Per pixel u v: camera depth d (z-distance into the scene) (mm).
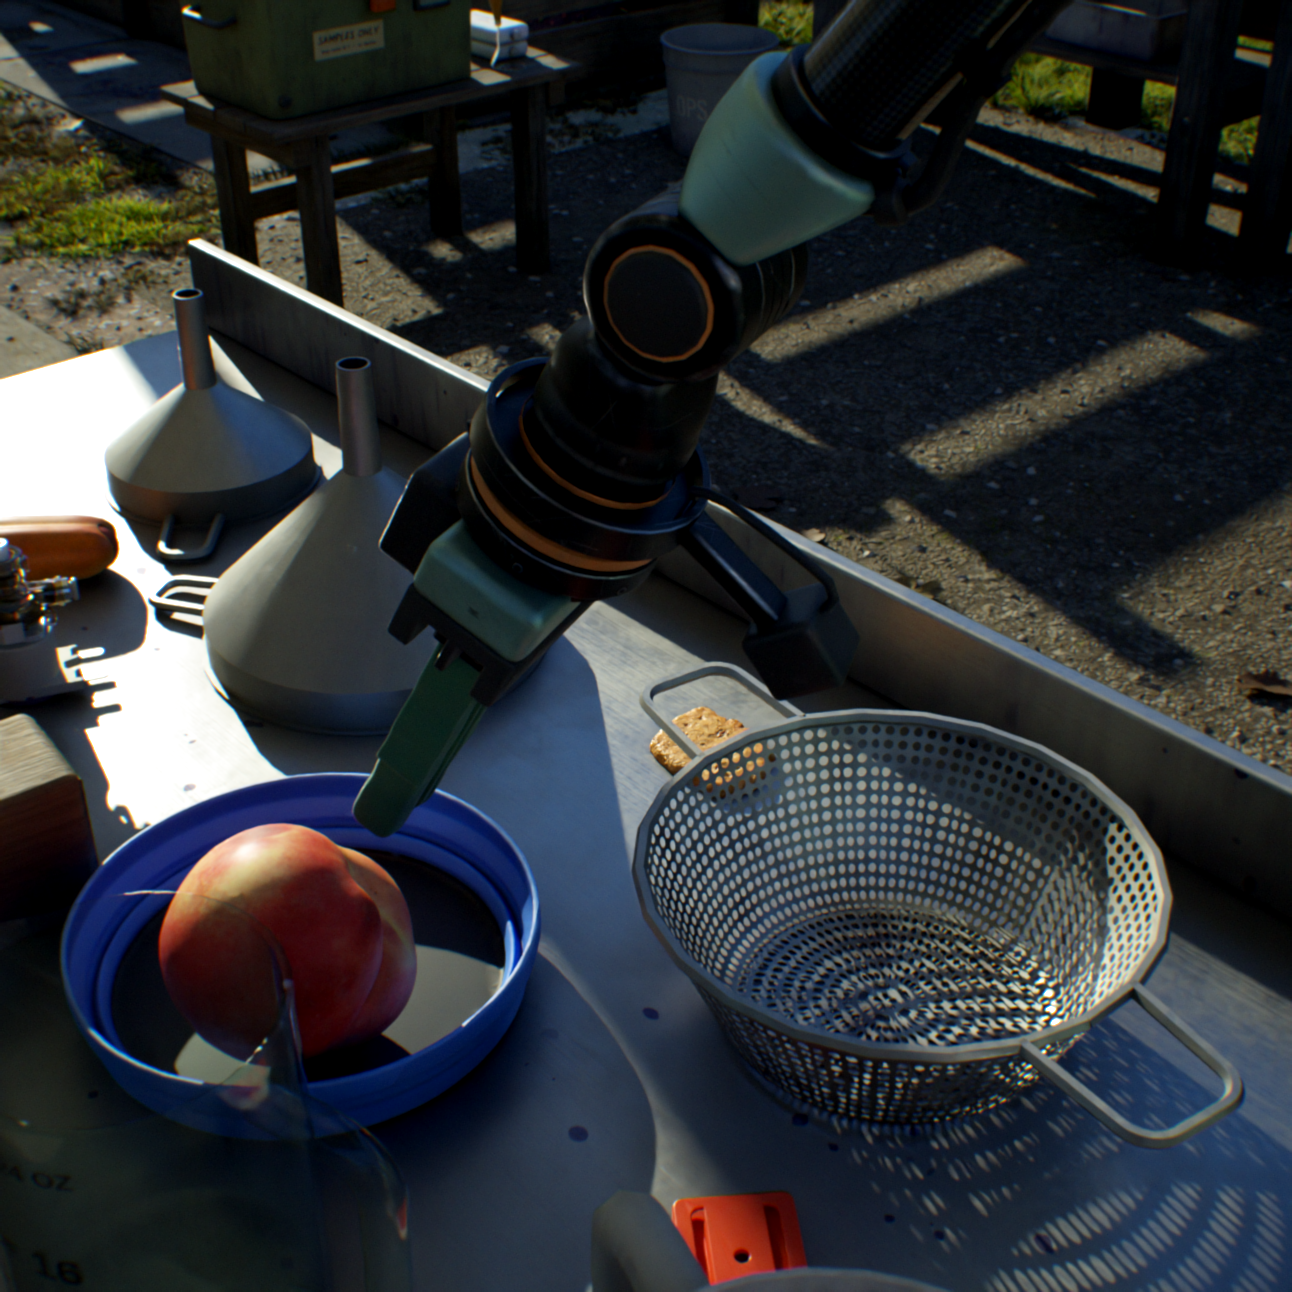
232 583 879
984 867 724
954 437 3055
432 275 3691
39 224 3901
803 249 463
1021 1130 633
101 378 1179
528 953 661
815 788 803
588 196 4127
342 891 610
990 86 393
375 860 755
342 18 3183
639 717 850
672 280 435
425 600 505
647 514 496
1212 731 2316
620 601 941
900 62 394
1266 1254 588
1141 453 3007
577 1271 581
